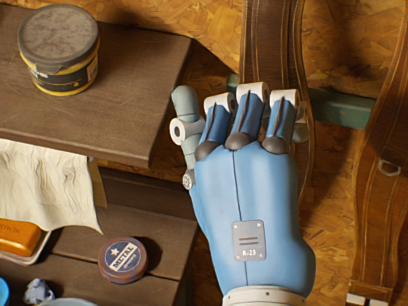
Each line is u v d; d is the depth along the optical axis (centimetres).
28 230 171.9
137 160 133.8
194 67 149.5
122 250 170.7
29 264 170.7
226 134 118.7
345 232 171.5
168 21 143.5
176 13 141.9
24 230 171.9
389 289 176.8
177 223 176.3
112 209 178.1
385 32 135.1
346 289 184.8
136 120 136.5
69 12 137.1
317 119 147.8
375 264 170.7
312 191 165.2
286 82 134.1
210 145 116.2
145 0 141.5
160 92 139.0
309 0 134.1
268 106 122.1
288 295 111.6
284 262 112.3
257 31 127.9
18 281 170.8
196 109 121.2
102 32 145.1
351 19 134.8
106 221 176.8
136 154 133.5
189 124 120.8
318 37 138.8
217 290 196.3
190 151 120.4
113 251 170.7
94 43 134.1
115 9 144.3
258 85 120.0
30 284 168.7
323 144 155.6
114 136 135.2
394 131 136.6
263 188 113.0
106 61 142.2
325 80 144.8
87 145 134.5
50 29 135.5
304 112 122.4
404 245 170.2
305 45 140.5
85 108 137.8
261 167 113.0
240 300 111.7
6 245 171.2
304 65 143.5
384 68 140.1
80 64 134.1
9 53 143.3
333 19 135.6
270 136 114.5
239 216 113.9
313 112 146.8
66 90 137.4
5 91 139.7
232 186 114.0
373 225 160.5
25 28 135.7
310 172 152.3
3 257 171.5
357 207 158.9
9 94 139.4
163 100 138.3
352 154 155.7
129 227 176.1
